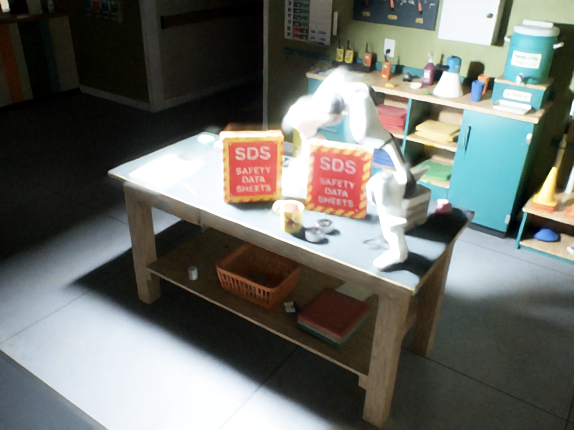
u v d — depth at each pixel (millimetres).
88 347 2638
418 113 3794
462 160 3539
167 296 3010
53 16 5788
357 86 2052
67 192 4090
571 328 2867
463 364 2609
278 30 4500
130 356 2593
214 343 2689
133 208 2660
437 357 2646
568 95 3447
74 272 3185
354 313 2388
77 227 3640
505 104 3386
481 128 3384
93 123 5447
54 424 2231
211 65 6356
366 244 2065
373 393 2202
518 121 3239
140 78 5720
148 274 2823
